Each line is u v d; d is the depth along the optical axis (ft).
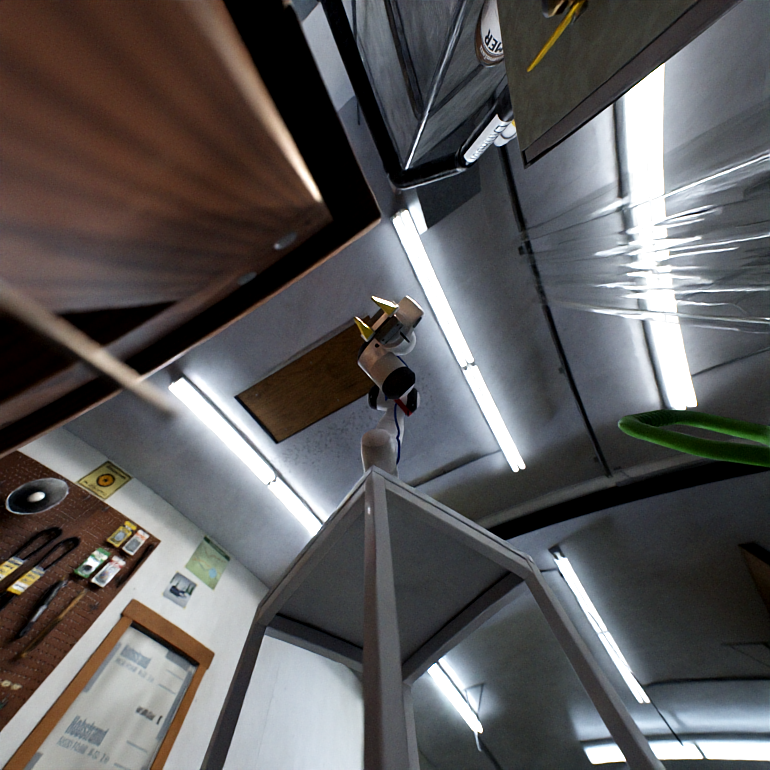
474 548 1.572
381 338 1.892
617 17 1.230
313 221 0.781
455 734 14.562
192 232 0.446
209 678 8.253
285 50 0.793
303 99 0.822
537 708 13.675
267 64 0.801
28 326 0.251
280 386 7.599
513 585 1.703
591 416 8.054
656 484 8.382
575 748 14.553
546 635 11.912
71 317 0.761
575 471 8.818
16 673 6.010
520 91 1.713
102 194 0.298
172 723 7.364
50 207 0.286
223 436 7.814
